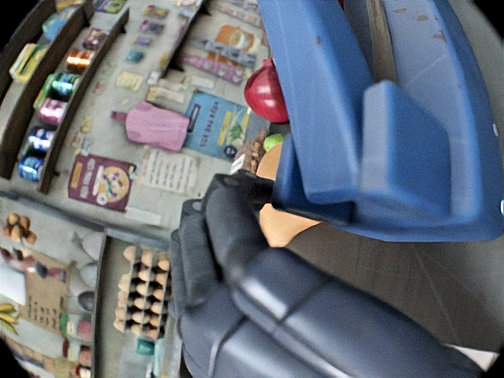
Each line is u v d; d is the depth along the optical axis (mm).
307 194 93
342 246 188
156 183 1282
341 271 180
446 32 74
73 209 1095
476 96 72
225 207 80
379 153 56
